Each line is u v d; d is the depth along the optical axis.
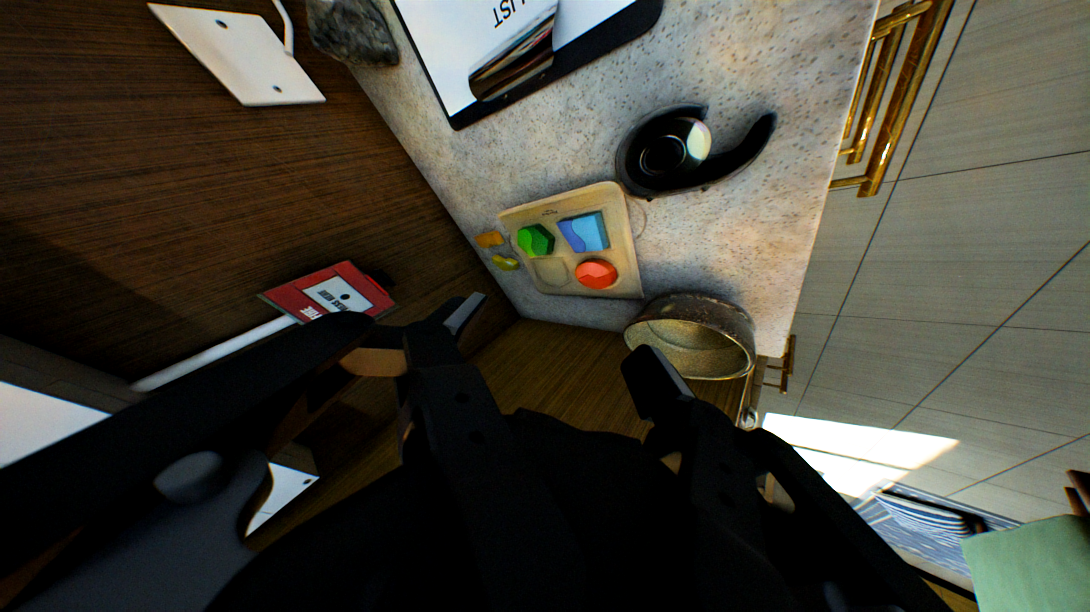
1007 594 1.037
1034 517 1.157
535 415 0.056
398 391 0.068
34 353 0.194
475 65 0.225
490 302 0.521
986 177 0.581
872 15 0.120
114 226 0.219
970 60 0.496
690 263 0.263
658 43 0.162
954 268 0.713
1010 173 0.561
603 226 0.271
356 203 0.338
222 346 0.259
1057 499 1.040
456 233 0.446
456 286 0.461
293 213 0.297
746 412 0.290
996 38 0.469
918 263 0.744
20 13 0.182
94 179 0.210
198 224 0.250
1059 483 0.990
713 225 0.225
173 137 0.233
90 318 0.217
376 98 0.325
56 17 0.191
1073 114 0.482
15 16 0.181
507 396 0.381
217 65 0.239
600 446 0.053
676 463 0.062
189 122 0.238
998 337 0.771
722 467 0.053
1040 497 1.072
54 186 0.199
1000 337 0.769
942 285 0.752
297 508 0.325
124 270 0.225
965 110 0.536
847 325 0.974
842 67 0.134
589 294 0.363
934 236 0.689
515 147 0.272
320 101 0.295
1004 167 0.560
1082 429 0.828
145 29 0.216
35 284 0.199
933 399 1.008
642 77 0.178
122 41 0.210
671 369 0.098
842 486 1.770
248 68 0.252
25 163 0.190
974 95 0.519
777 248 0.211
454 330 0.077
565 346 0.442
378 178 0.352
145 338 0.238
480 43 0.212
